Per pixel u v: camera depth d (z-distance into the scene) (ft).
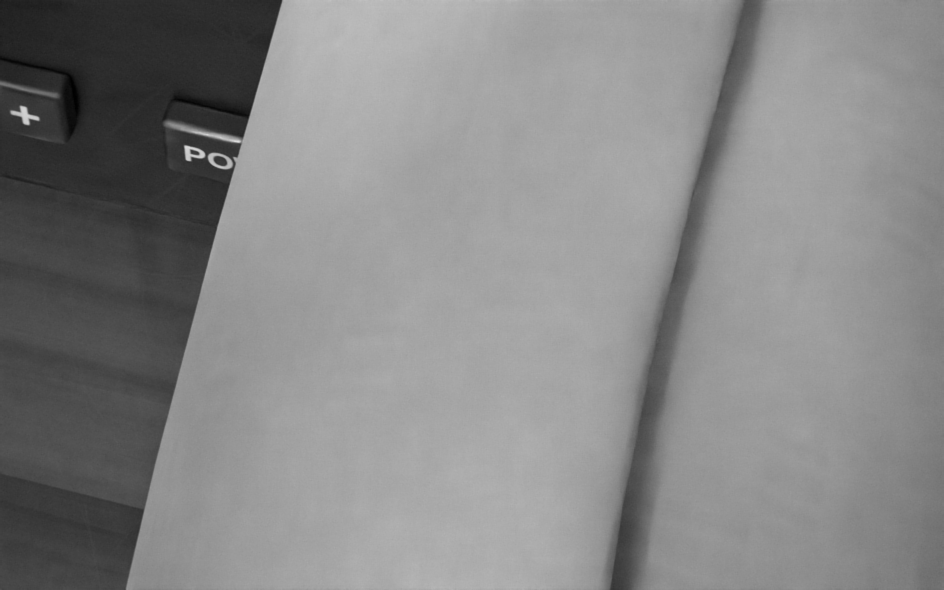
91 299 1.643
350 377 0.453
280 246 0.481
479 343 0.447
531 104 0.467
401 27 0.488
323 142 0.487
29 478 1.577
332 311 0.463
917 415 0.473
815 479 0.457
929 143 0.488
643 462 0.447
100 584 1.543
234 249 0.496
